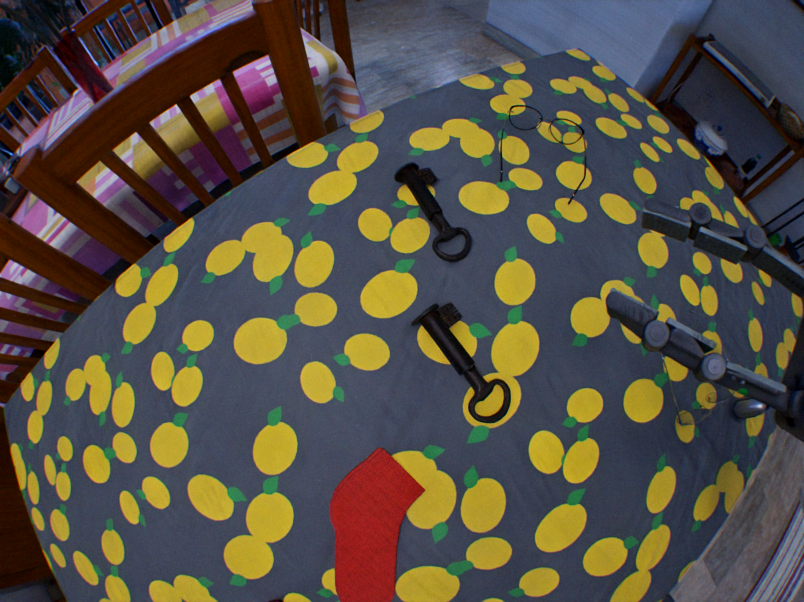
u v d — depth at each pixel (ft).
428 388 1.170
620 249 1.359
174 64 0.951
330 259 1.325
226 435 1.099
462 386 1.173
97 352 1.180
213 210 1.411
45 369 1.133
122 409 1.104
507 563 0.961
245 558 0.946
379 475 1.056
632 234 1.388
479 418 1.098
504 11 5.299
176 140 1.798
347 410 1.143
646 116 1.713
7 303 1.416
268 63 2.034
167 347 1.200
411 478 1.054
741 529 2.873
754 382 0.363
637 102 1.761
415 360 1.202
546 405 1.148
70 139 0.835
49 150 0.783
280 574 0.934
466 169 1.476
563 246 1.355
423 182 1.361
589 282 1.304
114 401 1.112
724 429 1.080
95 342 1.195
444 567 0.962
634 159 1.557
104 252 1.986
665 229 0.557
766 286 1.324
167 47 2.357
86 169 1.008
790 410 0.306
